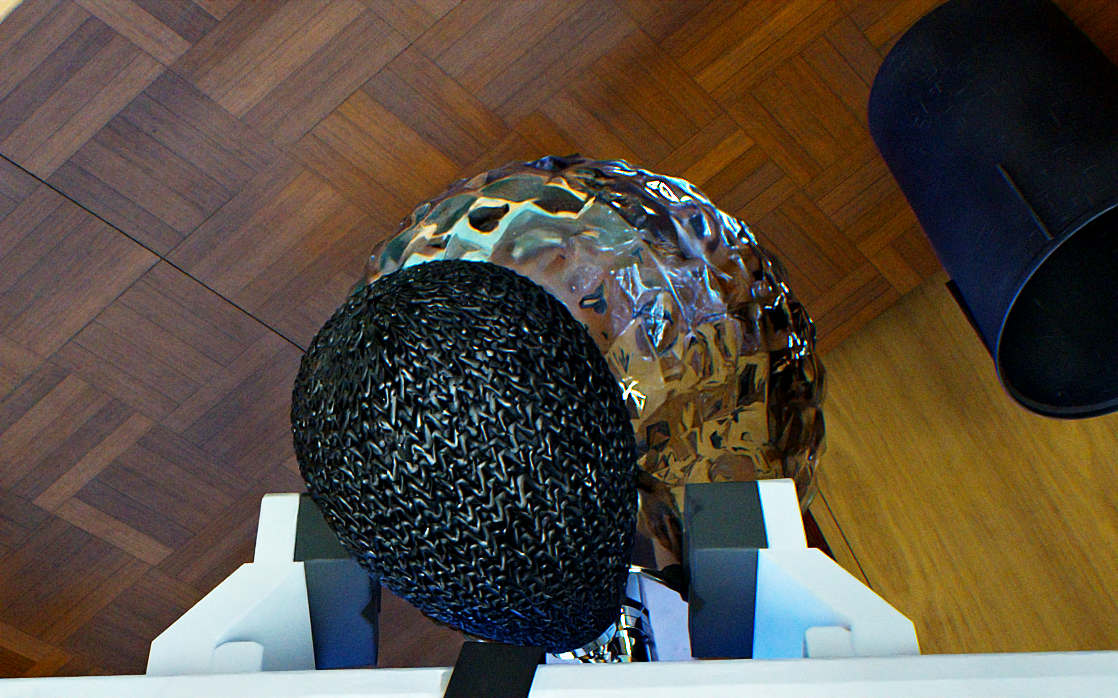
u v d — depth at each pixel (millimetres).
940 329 1774
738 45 1542
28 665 1936
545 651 243
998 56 1492
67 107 1455
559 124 1570
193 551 1865
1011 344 1579
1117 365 1573
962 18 1528
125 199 1535
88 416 1704
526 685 232
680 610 283
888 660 232
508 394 239
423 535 245
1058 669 227
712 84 1569
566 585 253
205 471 1788
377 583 287
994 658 230
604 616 266
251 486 1816
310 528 277
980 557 1683
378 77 1497
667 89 1564
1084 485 1635
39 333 1620
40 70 1424
